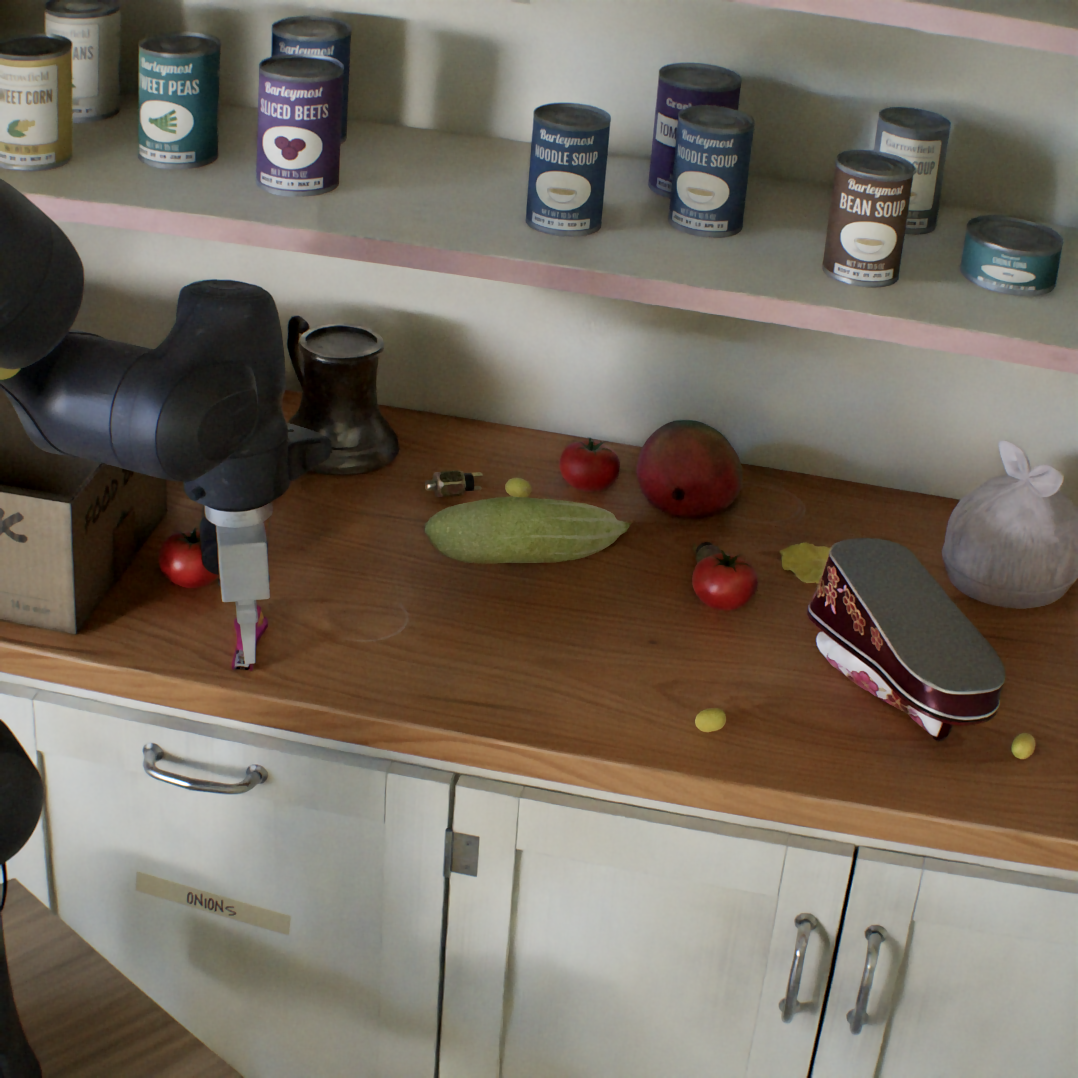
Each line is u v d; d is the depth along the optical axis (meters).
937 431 2.099
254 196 1.862
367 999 1.899
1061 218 1.966
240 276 2.183
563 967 1.830
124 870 1.889
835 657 1.803
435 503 2.034
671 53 1.974
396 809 1.775
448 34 2.011
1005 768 1.708
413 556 1.942
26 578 1.762
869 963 1.709
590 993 1.838
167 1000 1.958
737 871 1.731
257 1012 1.939
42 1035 1.623
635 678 1.790
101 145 1.961
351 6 2.017
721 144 1.808
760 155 2.003
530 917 1.811
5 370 1.525
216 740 1.782
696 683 1.790
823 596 1.815
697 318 2.098
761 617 1.893
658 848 1.737
